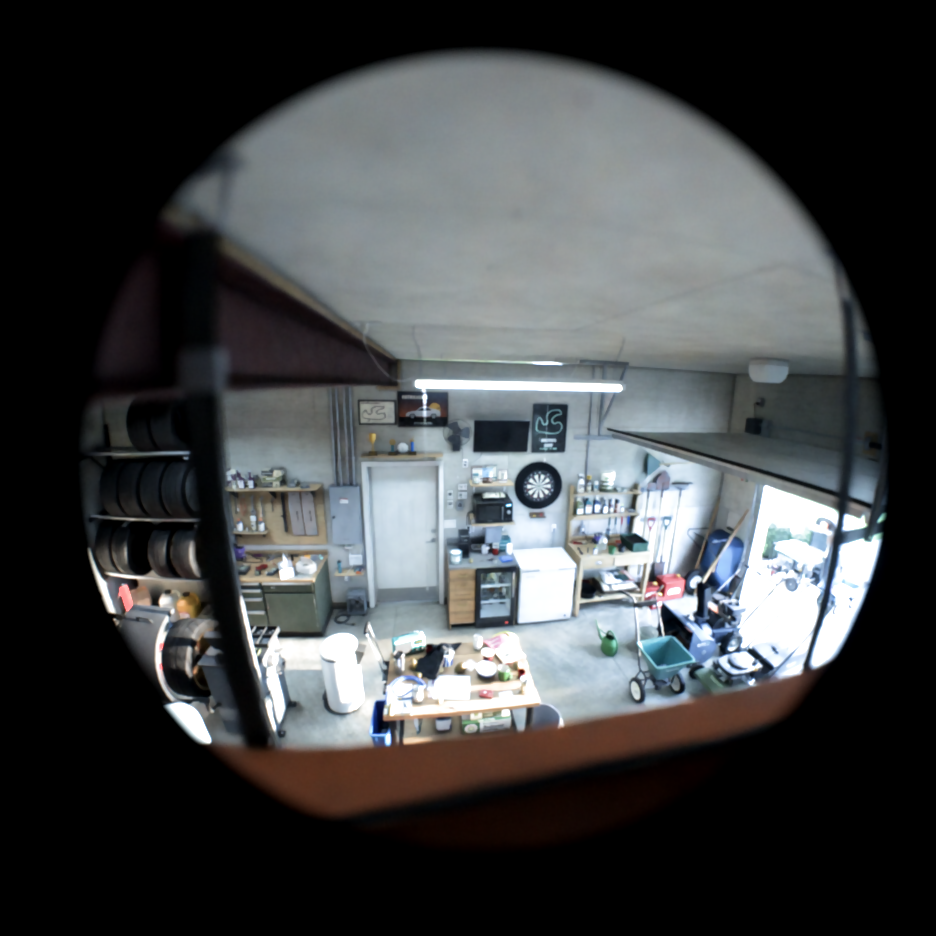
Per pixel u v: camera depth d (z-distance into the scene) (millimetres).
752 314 1174
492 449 4573
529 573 4397
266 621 3969
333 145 375
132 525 3655
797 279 740
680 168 399
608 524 5042
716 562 4940
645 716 556
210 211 500
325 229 625
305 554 4457
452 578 4255
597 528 5102
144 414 3265
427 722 2827
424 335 2143
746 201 448
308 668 3636
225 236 612
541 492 4820
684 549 5424
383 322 1692
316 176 442
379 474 4617
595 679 3620
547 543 5028
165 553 3568
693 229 576
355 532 4476
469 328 1846
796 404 3990
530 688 2431
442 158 416
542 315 1461
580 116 325
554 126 347
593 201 515
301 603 3990
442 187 489
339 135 356
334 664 2981
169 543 3649
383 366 3746
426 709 2231
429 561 4957
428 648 2747
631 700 3316
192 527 3766
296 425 4217
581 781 416
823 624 604
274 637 2929
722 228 554
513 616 4453
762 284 827
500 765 465
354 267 861
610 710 3210
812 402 3765
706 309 1175
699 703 571
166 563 3574
